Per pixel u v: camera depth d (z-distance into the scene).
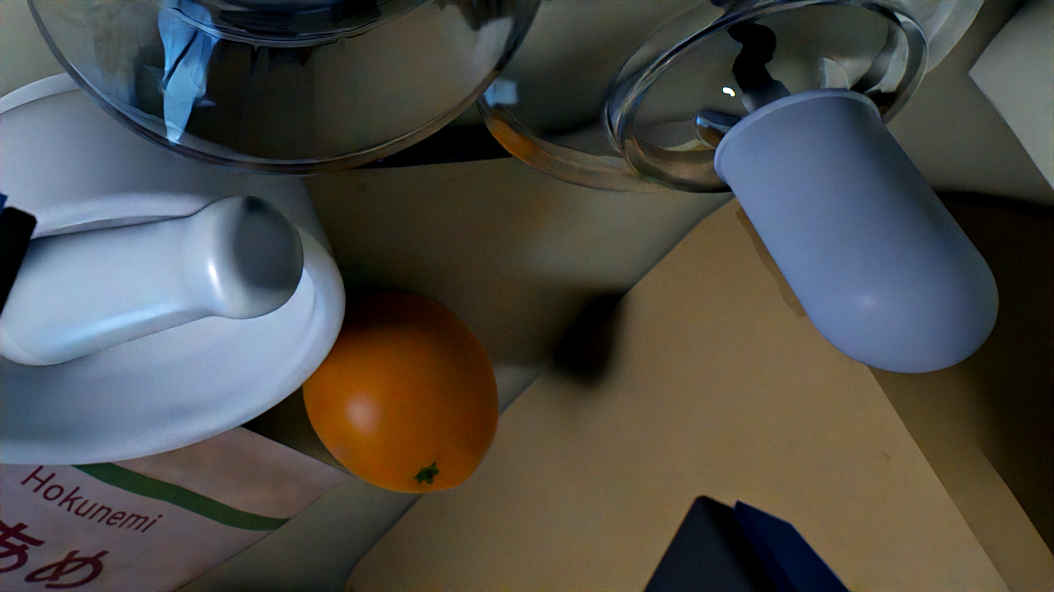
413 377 0.339
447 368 0.341
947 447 0.304
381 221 0.350
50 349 0.285
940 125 0.351
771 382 0.337
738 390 0.346
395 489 0.347
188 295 0.232
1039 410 0.320
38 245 0.291
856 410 0.317
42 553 0.374
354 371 0.343
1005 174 0.370
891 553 0.303
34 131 0.263
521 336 0.400
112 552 0.385
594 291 0.388
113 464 0.360
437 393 0.338
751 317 0.346
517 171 0.342
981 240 0.363
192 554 0.394
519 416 0.420
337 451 0.348
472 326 0.393
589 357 0.396
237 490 0.388
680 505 0.358
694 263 0.365
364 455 0.341
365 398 0.340
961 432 0.306
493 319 0.391
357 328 0.350
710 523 0.069
